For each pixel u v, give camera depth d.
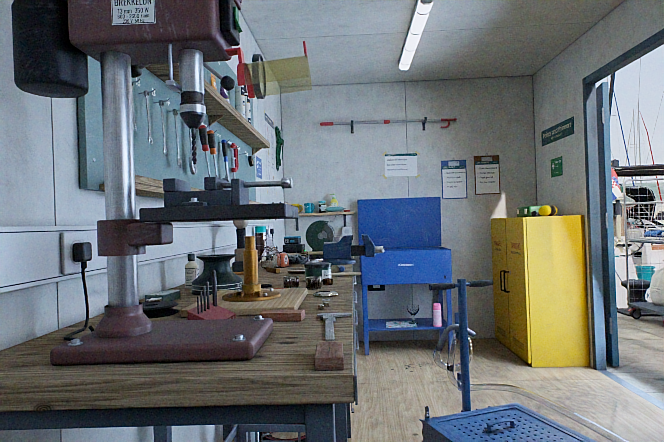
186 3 0.779
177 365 0.725
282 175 4.544
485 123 4.509
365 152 4.552
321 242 2.907
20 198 0.934
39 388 0.673
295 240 3.499
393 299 4.535
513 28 3.368
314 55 3.760
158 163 1.551
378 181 4.545
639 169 9.674
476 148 4.511
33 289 0.963
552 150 4.113
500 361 3.773
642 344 4.147
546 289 3.595
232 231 2.383
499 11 3.083
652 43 2.737
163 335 0.803
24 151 0.951
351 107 4.559
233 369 0.695
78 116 1.132
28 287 0.882
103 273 1.231
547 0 2.955
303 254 3.282
